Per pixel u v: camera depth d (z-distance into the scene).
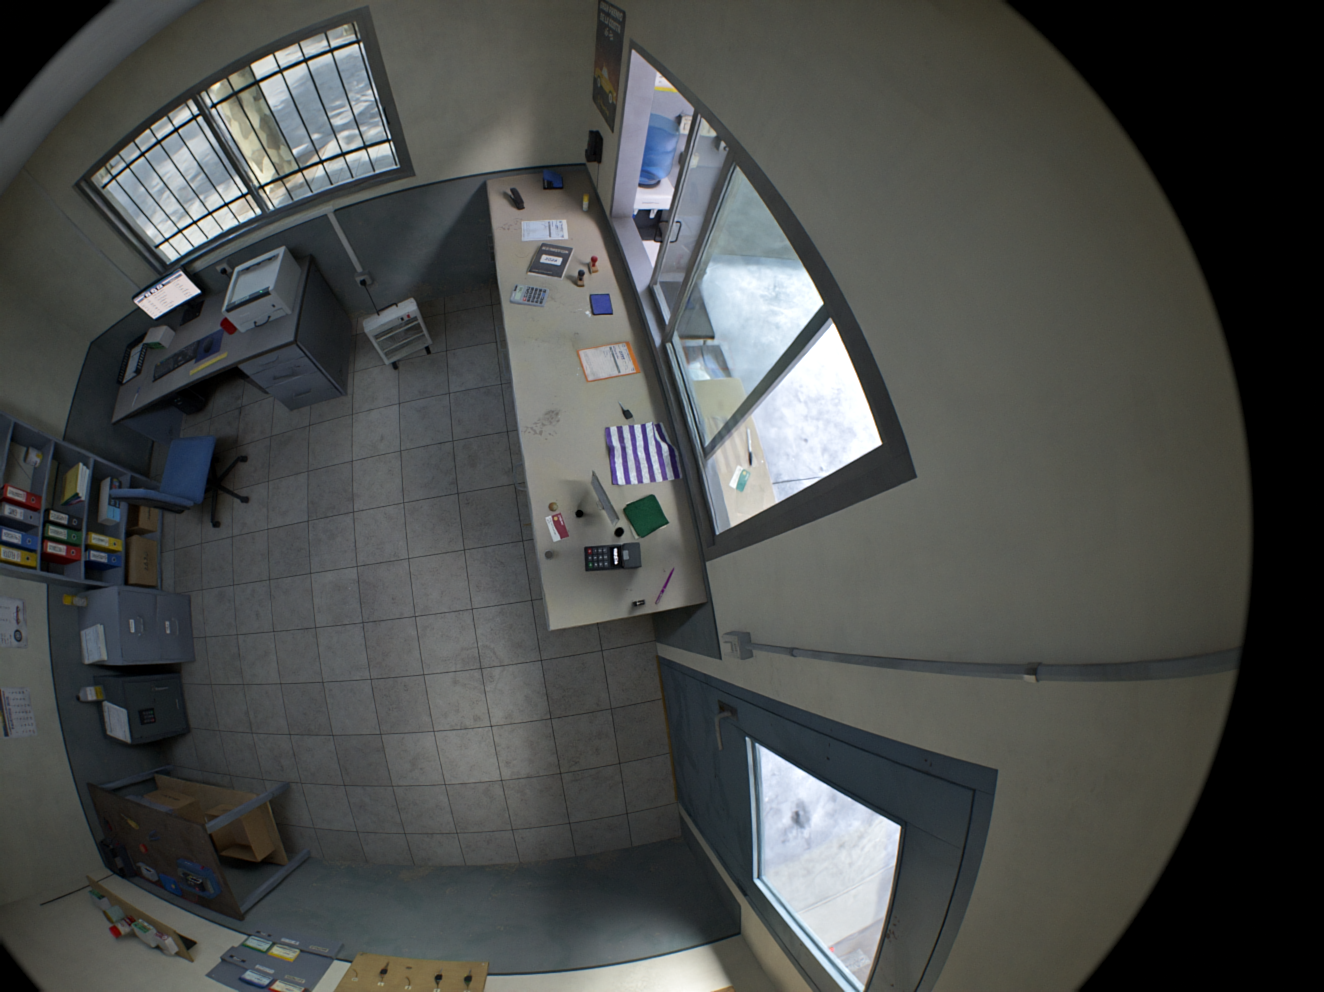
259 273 1.726
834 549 0.681
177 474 2.012
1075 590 0.204
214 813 1.660
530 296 1.604
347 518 2.431
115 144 0.582
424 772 2.160
